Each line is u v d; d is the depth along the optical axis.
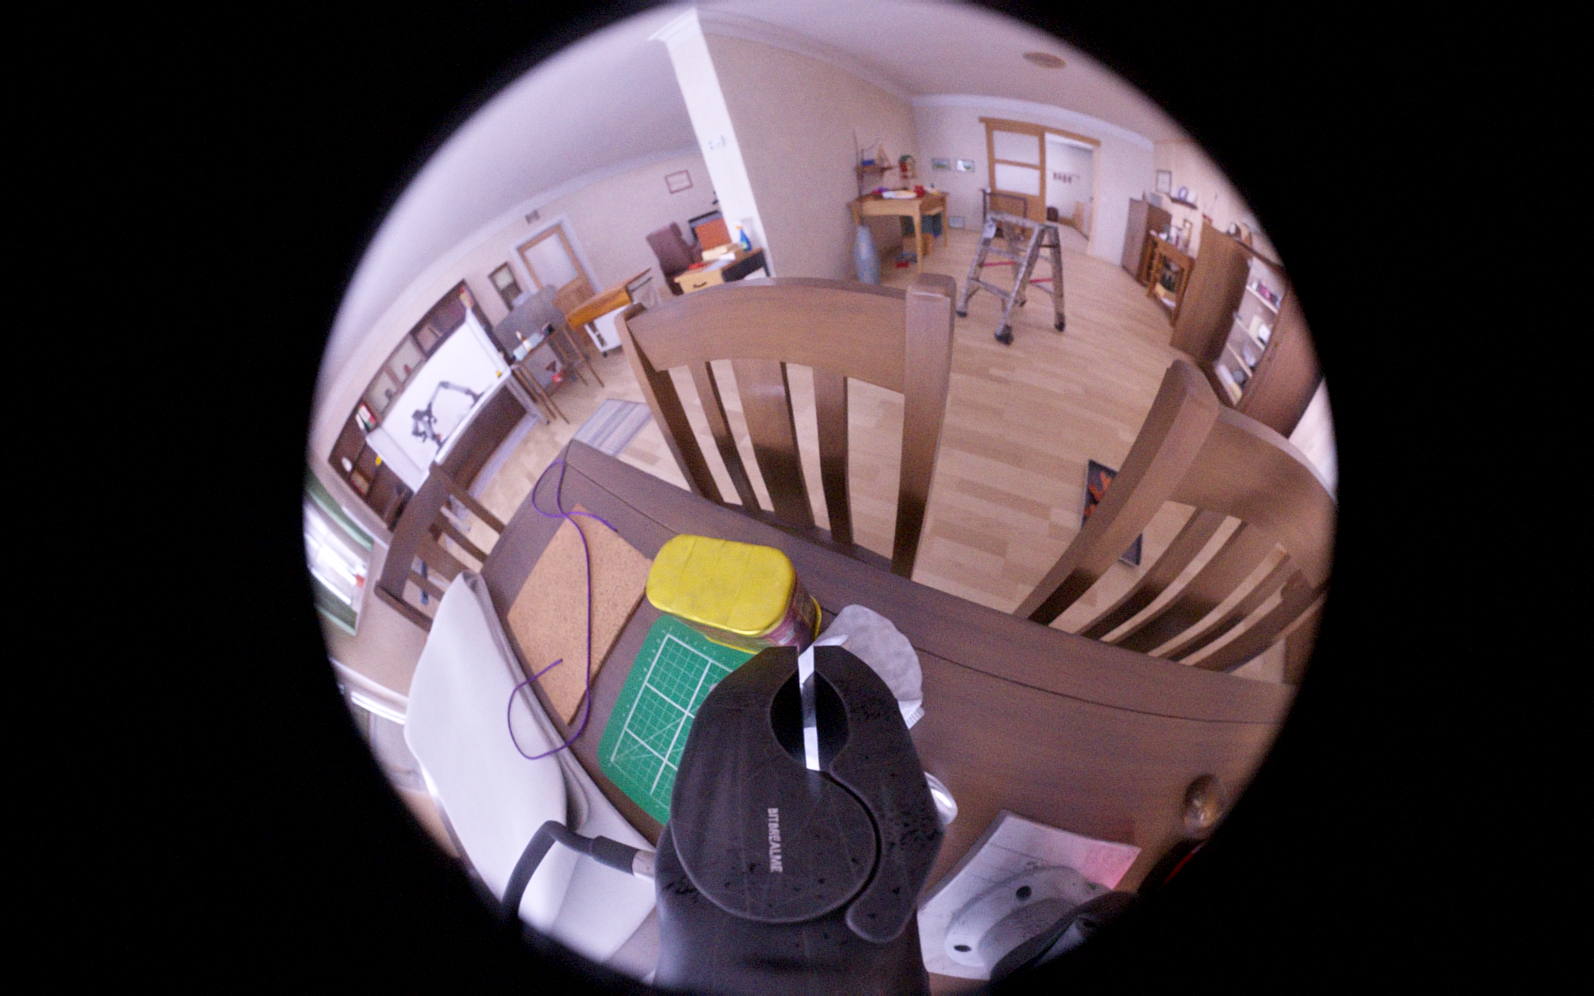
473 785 0.112
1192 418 0.097
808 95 1.101
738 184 1.278
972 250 2.947
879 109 1.779
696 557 0.189
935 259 2.773
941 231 3.577
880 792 0.054
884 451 1.314
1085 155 2.821
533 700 0.209
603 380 2.511
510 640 0.264
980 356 1.592
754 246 1.653
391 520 1.268
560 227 2.380
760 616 0.159
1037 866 0.075
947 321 0.181
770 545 0.282
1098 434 1.142
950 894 0.081
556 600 0.283
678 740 0.190
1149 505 0.147
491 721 0.173
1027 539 0.972
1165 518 0.835
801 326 0.254
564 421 2.260
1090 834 0.081
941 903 0.077
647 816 0.150
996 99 1.564
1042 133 1.712
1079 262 2.682
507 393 2.500
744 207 1.415
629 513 0.341
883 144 2.157
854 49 0.806
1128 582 0.772
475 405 1.624
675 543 0.198
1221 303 0.666
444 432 1.671
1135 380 1.293
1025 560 0.933
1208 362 1.050
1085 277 2.321
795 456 0.391
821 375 0.291
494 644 0.241
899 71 1.247
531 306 1.993
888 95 1.744
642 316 0.304
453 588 0.259
